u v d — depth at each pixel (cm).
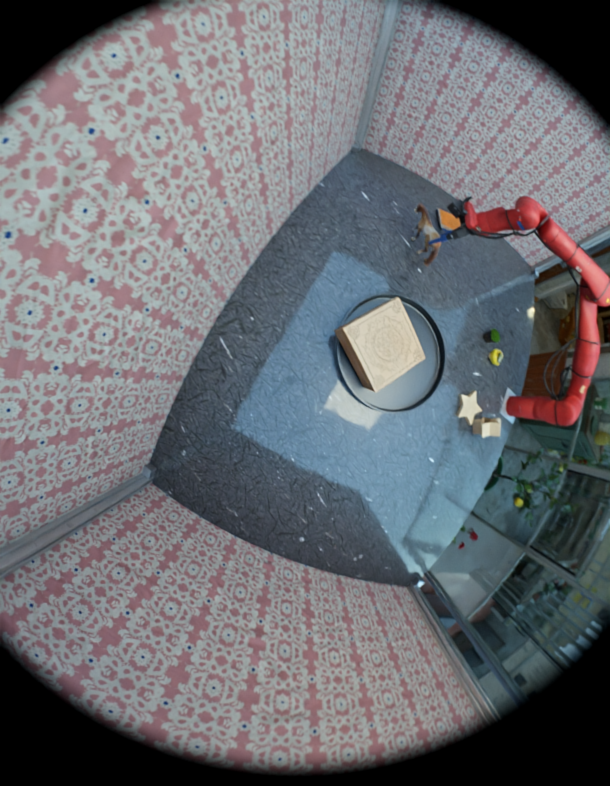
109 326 27.8
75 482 28.4
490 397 64.3
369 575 60.6
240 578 44.1
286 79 17.1
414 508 62.2
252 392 64.3
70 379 23.1
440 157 53.3
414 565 60.6
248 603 36.1
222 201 35.4
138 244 24.8
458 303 66.1
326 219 67.5
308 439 63.6
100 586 18.5
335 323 65.4
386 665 20.1
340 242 66.9
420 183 69.5
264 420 63.8
